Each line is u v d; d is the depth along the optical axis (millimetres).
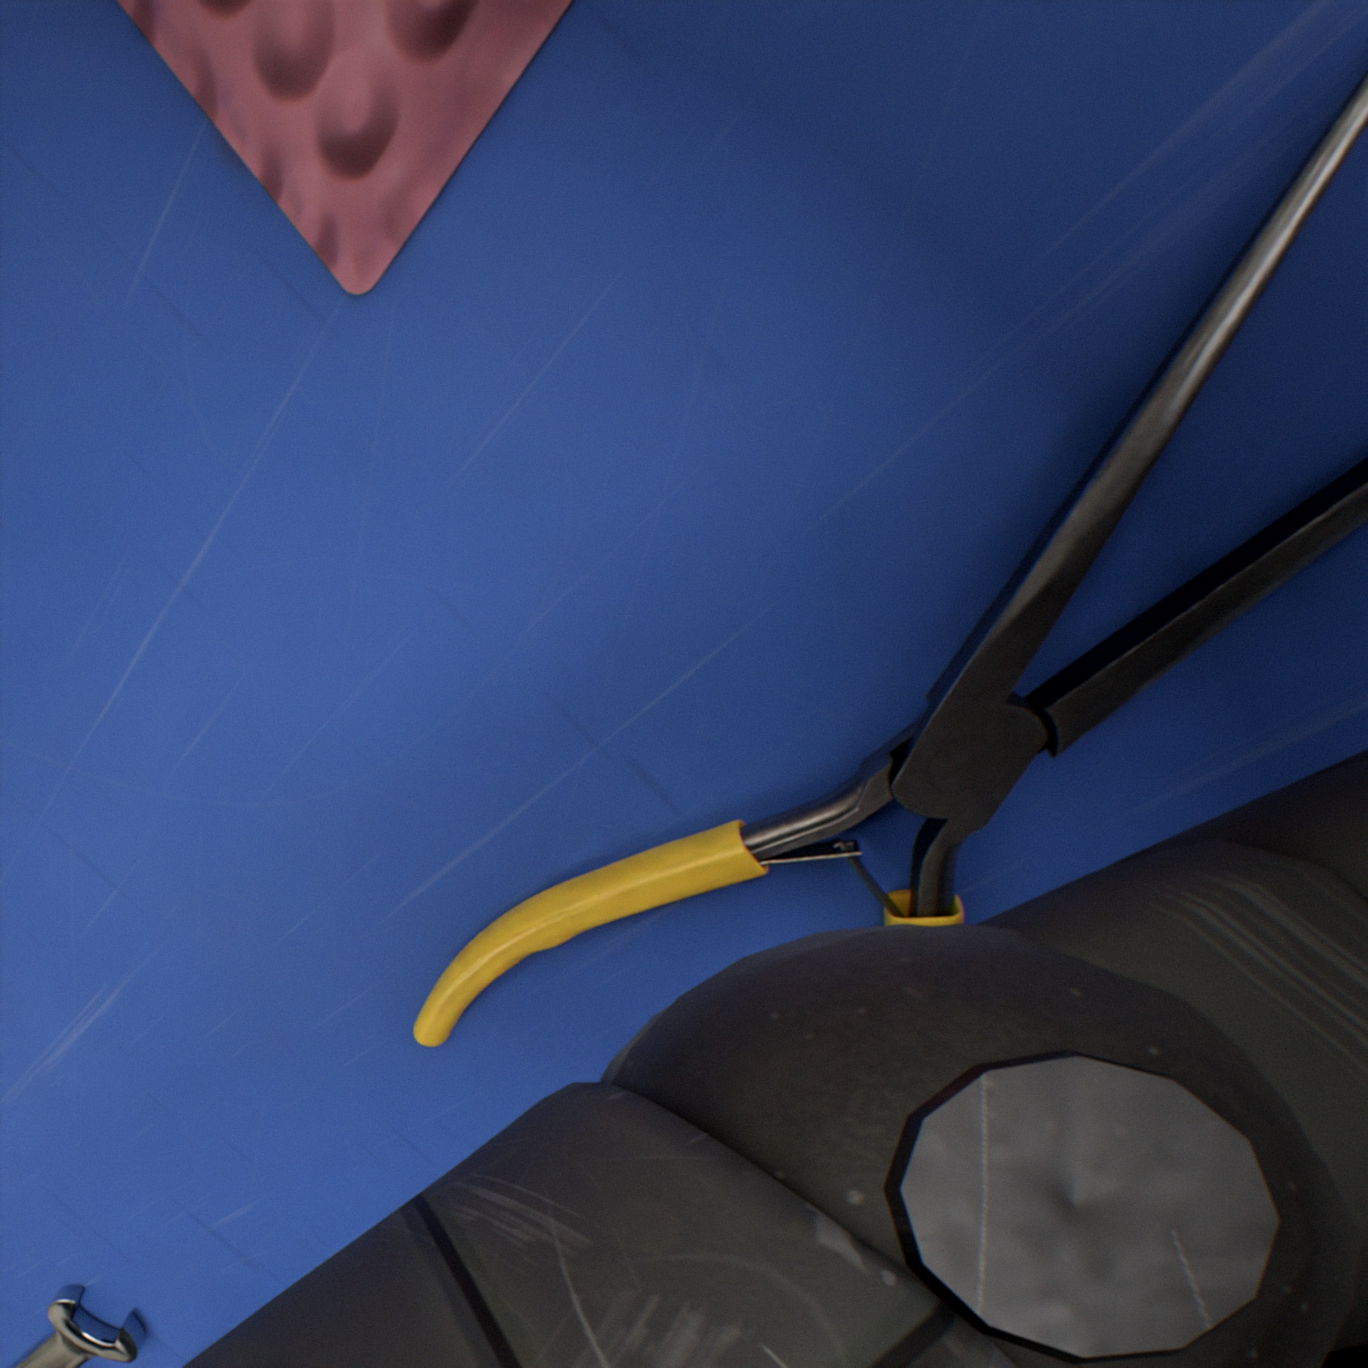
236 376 121
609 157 94
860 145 87
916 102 84
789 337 97
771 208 92
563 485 114
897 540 104
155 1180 259
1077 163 82
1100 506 90
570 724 132
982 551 102
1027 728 104
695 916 143
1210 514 93
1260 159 78
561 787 138
